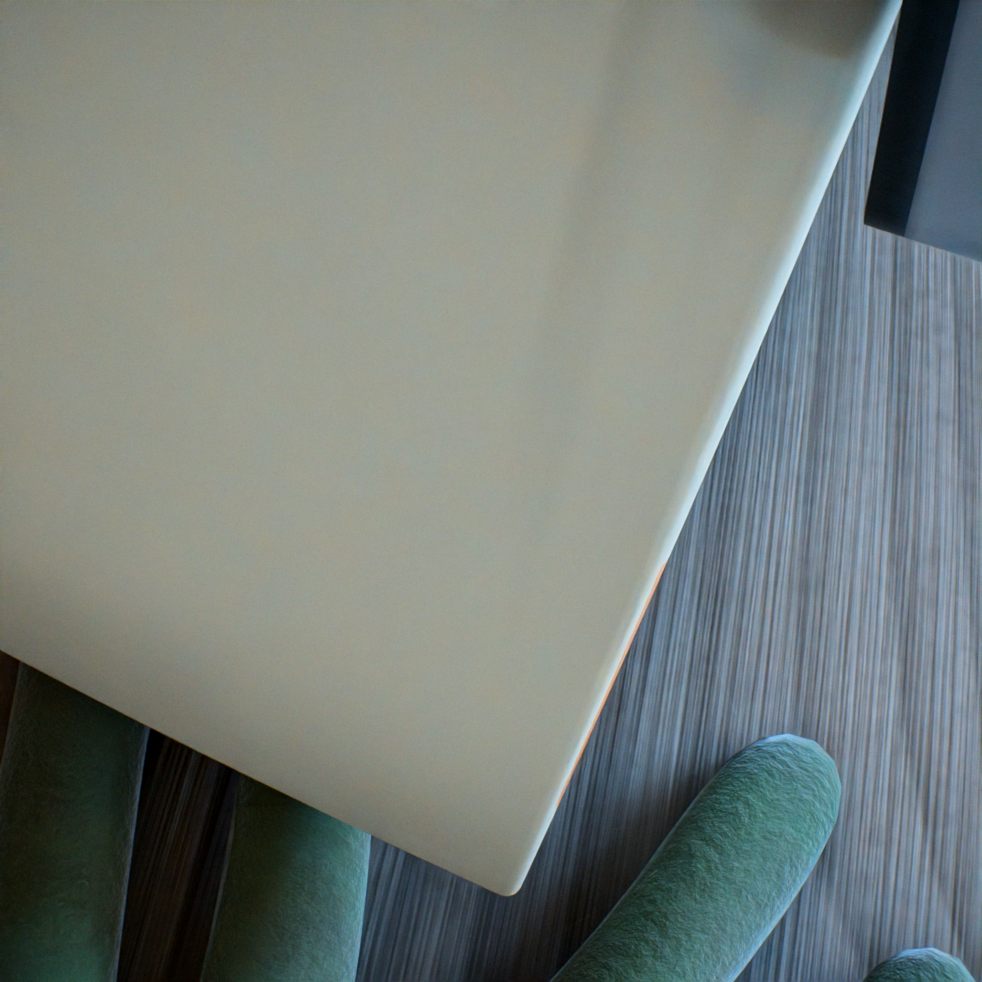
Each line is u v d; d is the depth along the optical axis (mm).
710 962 144
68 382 101
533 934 155
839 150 63
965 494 191
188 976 149
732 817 154
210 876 155
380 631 108
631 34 62
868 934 159
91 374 99
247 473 100
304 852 145
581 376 79
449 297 79
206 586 114
